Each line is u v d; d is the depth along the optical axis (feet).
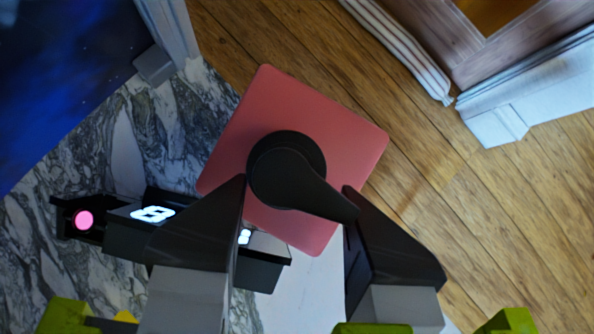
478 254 3.766
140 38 0.925
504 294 3.767
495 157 3.951
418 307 0.320
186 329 0.280
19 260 0.930
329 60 3.747
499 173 3.935
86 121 1.016
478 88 3.542
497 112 3.362
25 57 0.631
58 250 0.956
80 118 0.996
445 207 3.763
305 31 3.744
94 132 1.016
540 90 2.818
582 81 2.394
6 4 0.497
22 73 0.657
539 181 4.027
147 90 1.059
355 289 0.377
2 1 0.485
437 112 3.887
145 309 0.287
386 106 3.789
